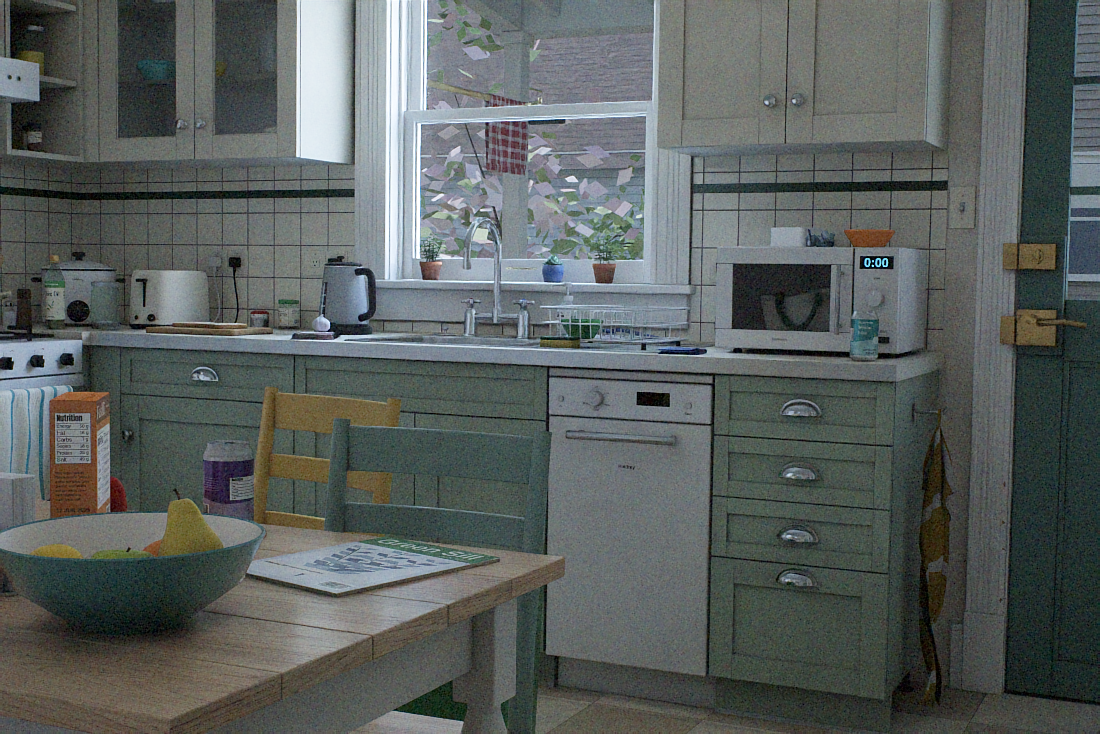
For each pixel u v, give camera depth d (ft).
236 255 15.866
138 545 5.138
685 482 11.693
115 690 3.983
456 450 7.043
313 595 5.178
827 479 11.215
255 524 4.980
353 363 13.029
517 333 14.008
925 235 12.643
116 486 6.432
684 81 12.473
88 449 5.917
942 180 12.552
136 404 14.153
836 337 11.675
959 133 12.491
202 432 13.851
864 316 11.089
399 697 5.268
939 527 11.541
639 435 11.653
